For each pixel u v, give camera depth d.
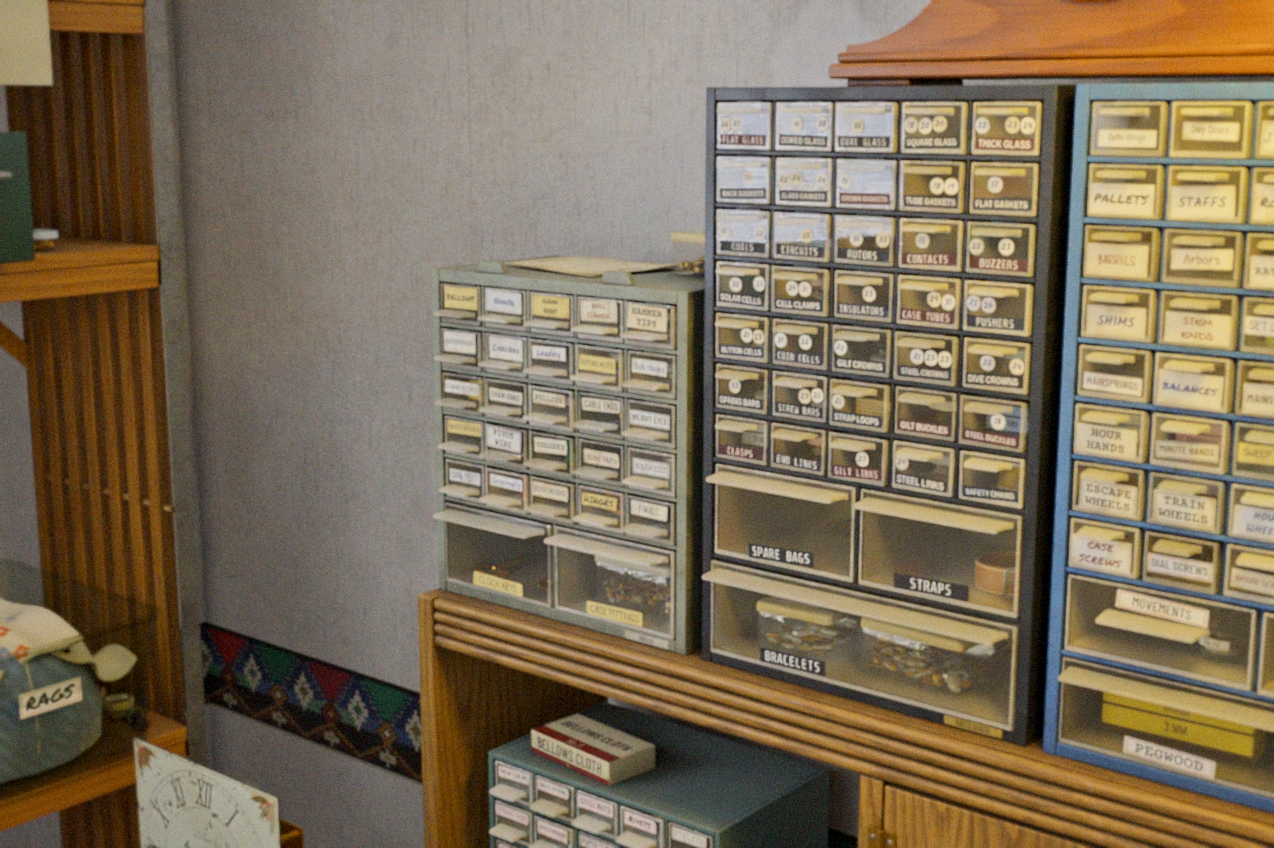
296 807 2.306
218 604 2.355
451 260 1.938
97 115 1.808
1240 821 1.101
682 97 1.682
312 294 2.114
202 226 2.244
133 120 1.757
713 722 1.387
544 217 1.832
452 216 1.926
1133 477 1.176
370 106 1.989
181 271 2.277
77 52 1.825
